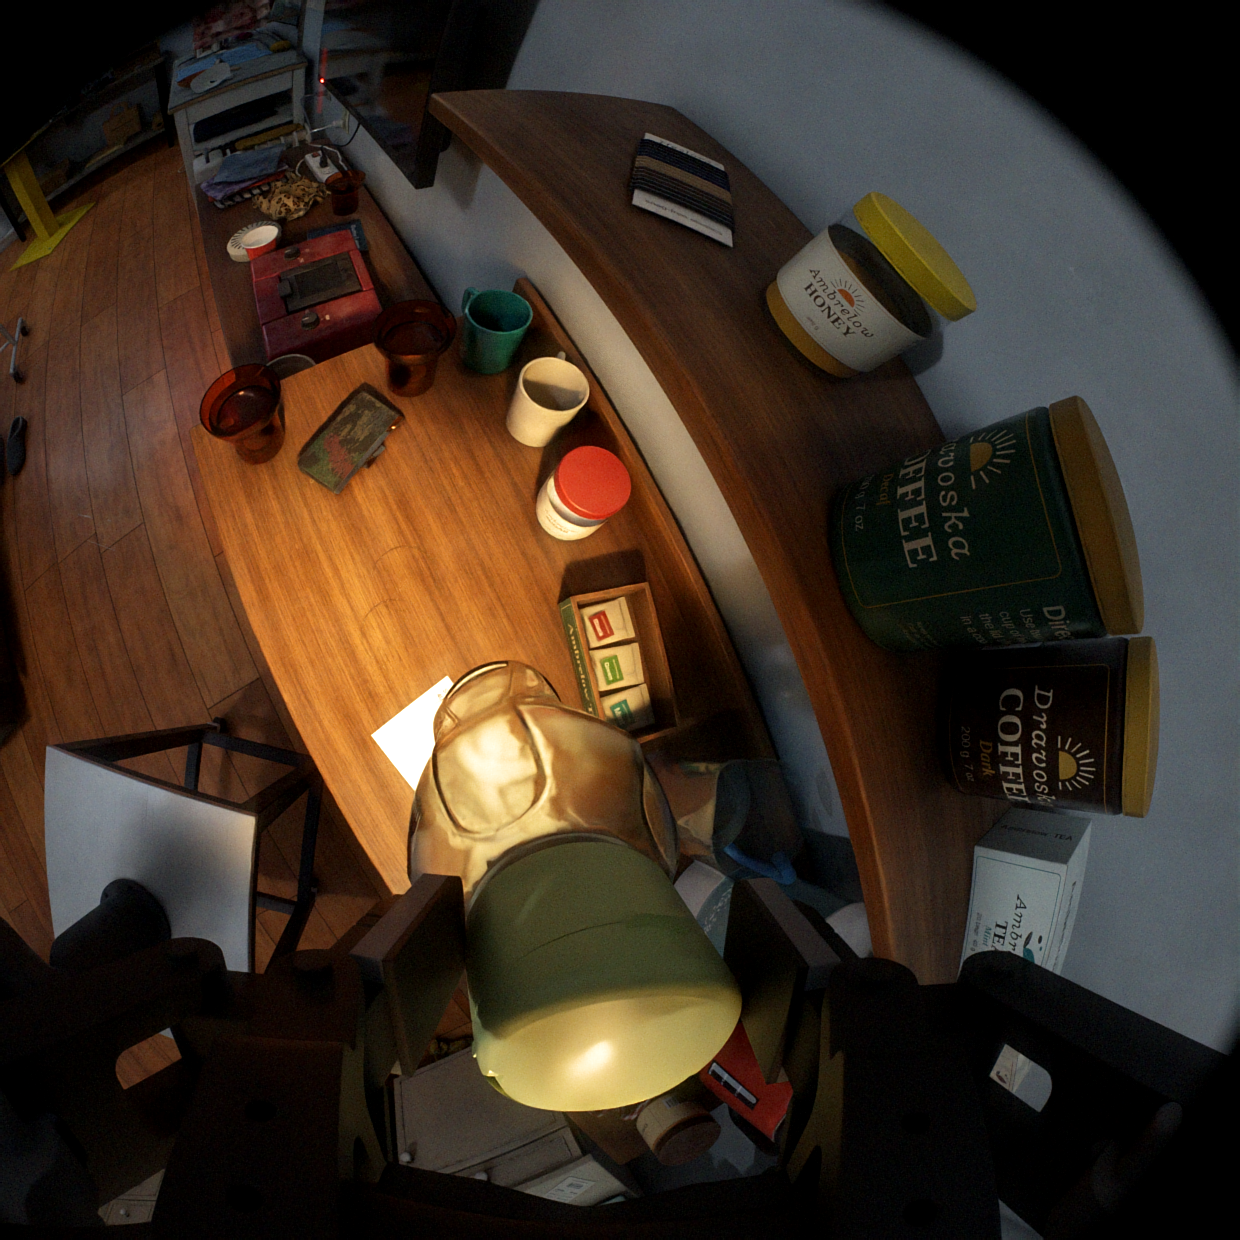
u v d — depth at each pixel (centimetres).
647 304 17.6
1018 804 26.3
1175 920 11.3
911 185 12.3
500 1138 87.1
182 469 116.8
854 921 40.1
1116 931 18.3
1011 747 17.1
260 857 125.5
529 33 16.8
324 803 131.1
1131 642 11.0
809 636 19.7
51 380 93.4
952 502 12.8
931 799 22.1
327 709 52.3
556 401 56.9
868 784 20.5
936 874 22.7
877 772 20.6
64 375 95.6
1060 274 8.1
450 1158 83.6
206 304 113.0
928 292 11.4
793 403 19.5
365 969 5.9
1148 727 9.2
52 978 24.9
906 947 22.2
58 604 104.5
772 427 19.1
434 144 33.5
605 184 17.2
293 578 51.1
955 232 12.6
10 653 97.5
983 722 18.9
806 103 11.8
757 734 59.8
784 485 19.1
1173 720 12.8
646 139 17.2
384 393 53.3
